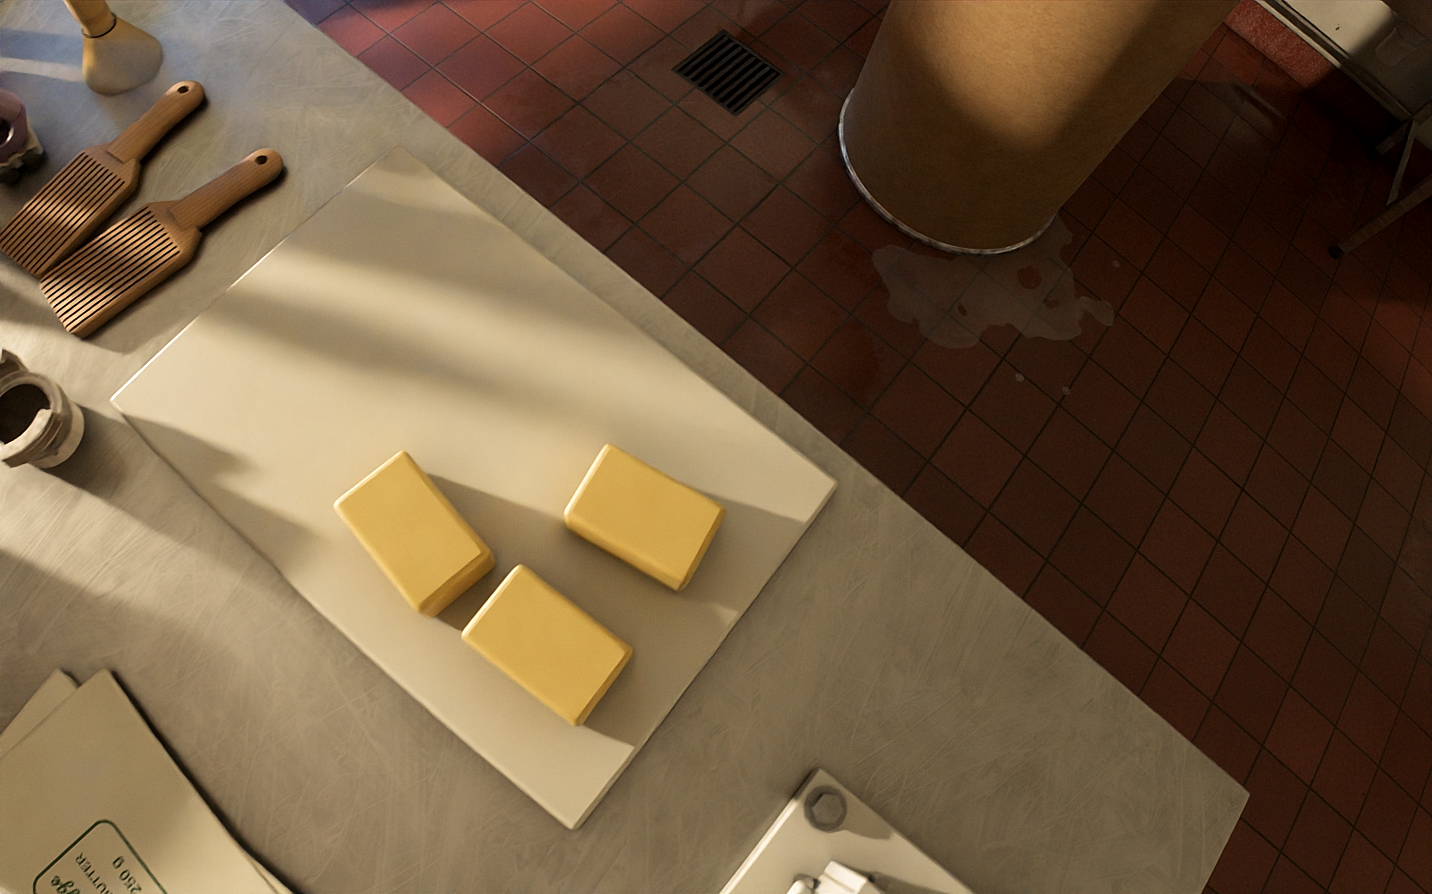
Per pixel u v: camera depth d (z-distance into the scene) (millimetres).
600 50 1861
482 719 538
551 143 1750
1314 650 1606
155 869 477
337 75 720
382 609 553
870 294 1734
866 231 1789
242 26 726
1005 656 624
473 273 650
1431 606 1692
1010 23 1253
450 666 547
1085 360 1762
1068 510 1630
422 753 541
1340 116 2233
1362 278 2011
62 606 532
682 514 562
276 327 610
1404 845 1480
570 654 519
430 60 1785
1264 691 1557
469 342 629
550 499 597
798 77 1918
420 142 706
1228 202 2012
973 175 1570
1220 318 1869
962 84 1409
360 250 643
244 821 506
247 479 568
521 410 617
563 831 537
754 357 1643
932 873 546
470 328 633
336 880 504
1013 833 578
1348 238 1948
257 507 563
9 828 467
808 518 621
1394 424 1856
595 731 547
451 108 1746
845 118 1845
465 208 669
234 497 562
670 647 574
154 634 537
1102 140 1460
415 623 553
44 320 600
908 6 1444
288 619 557
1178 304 1861
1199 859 588
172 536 562
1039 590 1562
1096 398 1732
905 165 1655
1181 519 1664
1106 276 1853
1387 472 1801
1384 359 1925
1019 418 1686
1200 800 605
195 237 634
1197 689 1538
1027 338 1757
